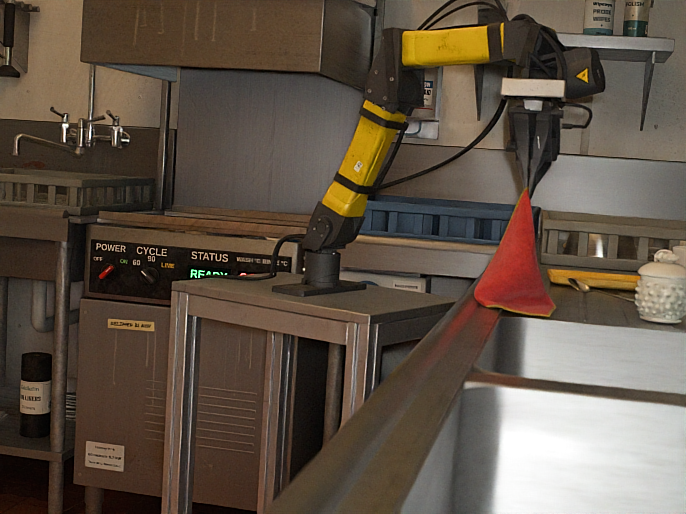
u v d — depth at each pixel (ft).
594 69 4.975
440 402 2.879
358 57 9.500
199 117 10.636
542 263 7.409
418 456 2.337
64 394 9.103
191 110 10.649
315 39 8.156
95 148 11.087
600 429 3.090
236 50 8.305
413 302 5.732
